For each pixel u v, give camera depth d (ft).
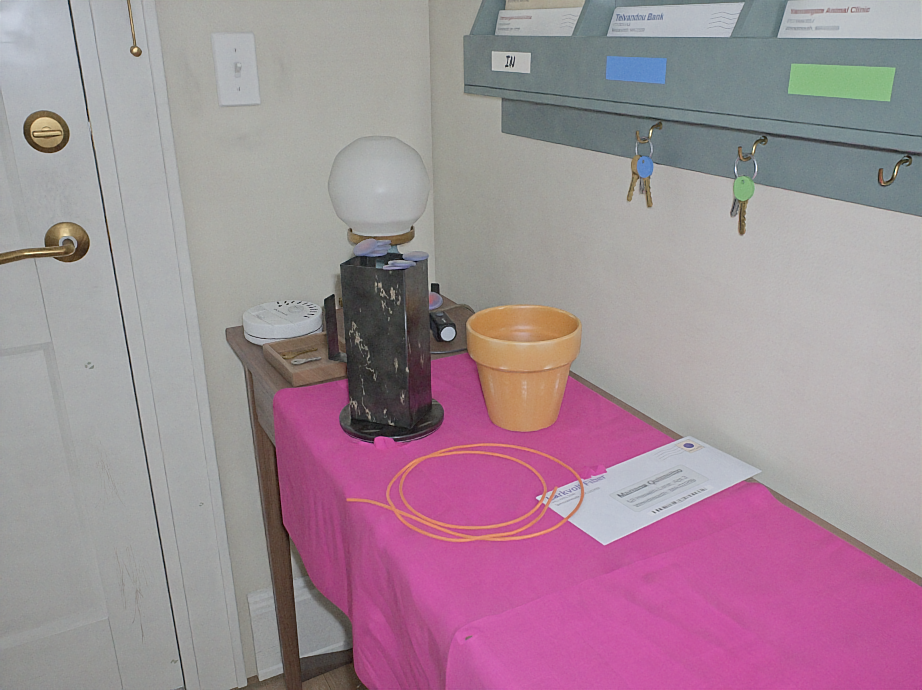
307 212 4.823
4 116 3.963
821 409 2.794
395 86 4.837
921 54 2.015
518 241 4.357
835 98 2.246
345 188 4.117
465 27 4.448
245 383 4.973
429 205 5.186
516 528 2.704
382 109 4.843
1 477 4.486
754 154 2.803
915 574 2.465
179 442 4.837
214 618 5.323
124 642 5.131
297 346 4.200
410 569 2.520
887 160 2.377
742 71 2.512
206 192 4.516
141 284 4.454
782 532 2.670
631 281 3.577
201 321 4.727
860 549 2.584
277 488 4.803
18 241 4.190
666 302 3.399
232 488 5.152
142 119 4.202
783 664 2.121
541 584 2.431
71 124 4.104
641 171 3.210
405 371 3.211
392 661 2.834
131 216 4.322
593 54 3.128
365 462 3.117
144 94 4.170
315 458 3.236
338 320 4.655
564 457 3.147
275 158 4.636
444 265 5.212
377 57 4.732
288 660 5.248
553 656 2.154
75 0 3.948
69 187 4.188
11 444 4.457
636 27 3.152
